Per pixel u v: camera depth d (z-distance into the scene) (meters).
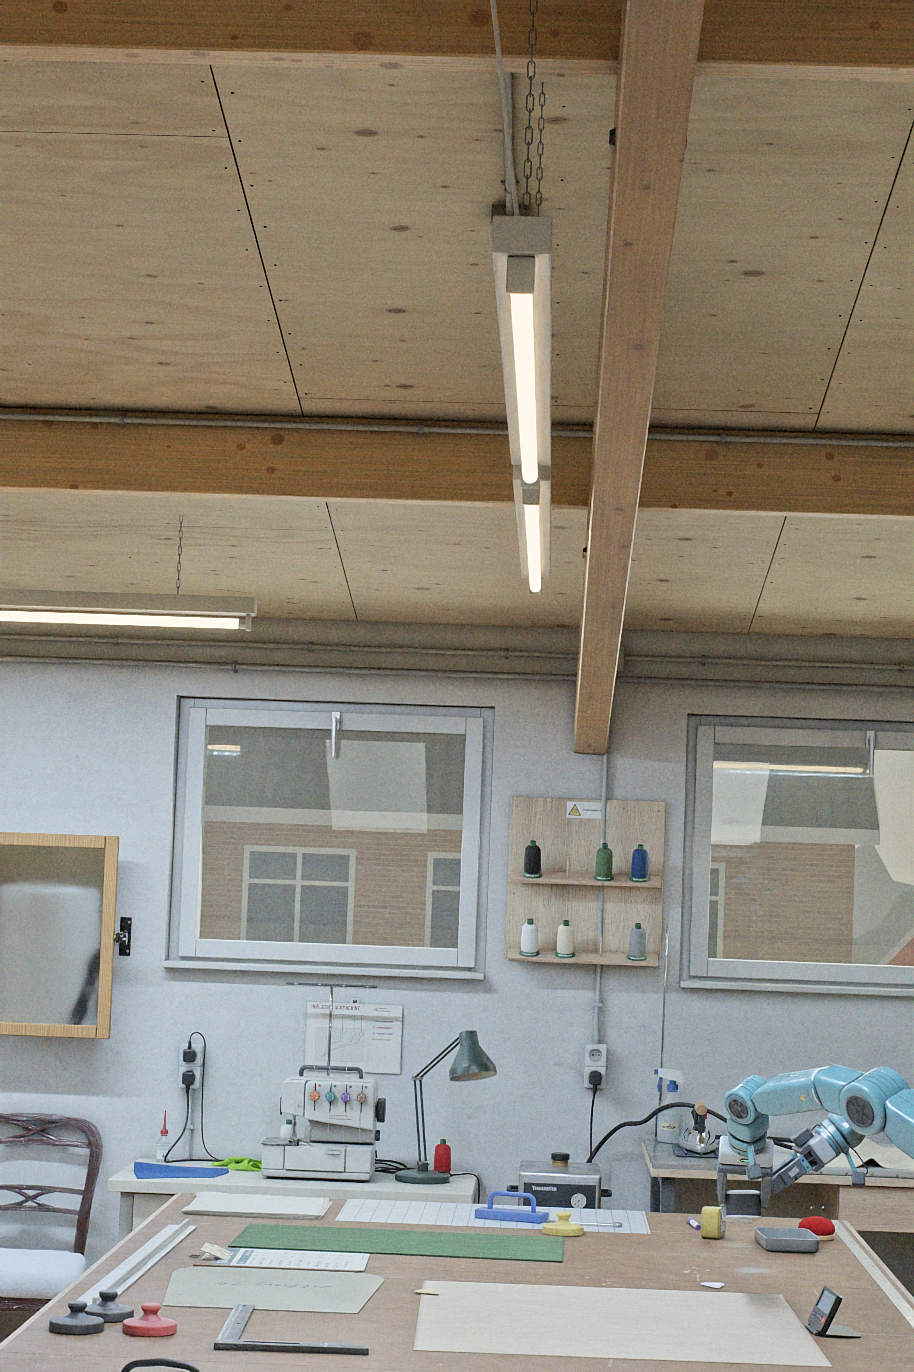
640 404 4.728
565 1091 7.750
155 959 7.825
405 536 6.964
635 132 3.622
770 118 4.407
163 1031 7.808
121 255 5.125
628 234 3.972
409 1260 5.021
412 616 7.793
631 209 3.880
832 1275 5.031
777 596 7.399
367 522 6.851
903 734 7.847
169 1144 7.702
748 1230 5.640
